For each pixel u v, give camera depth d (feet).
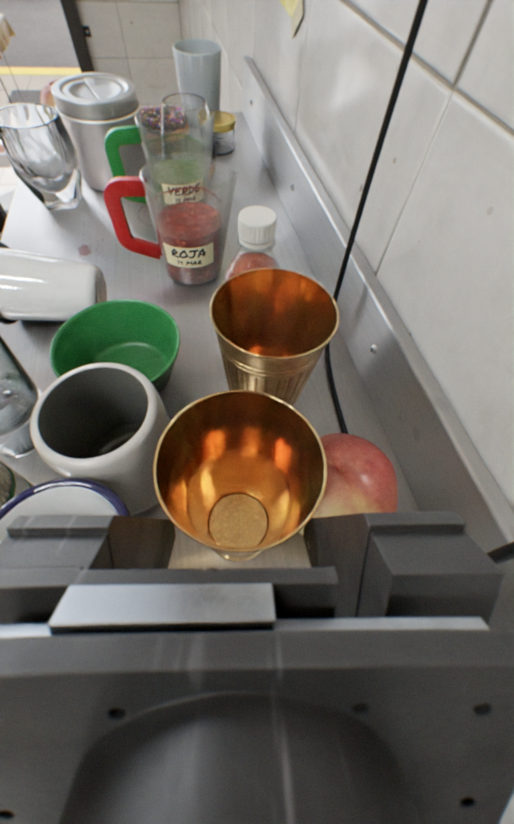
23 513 0.632
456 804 0.221
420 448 0.902
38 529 0.282
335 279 1.268
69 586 0.222
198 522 0.751
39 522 0.288
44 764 0.198
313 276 1.469
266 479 0.816
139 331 1.181
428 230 0.834
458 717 0.192
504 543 0.677
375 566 0.278
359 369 1.183
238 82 2.583
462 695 0.186
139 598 0.214
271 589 0.221
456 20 0.694
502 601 0.705
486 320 0.707
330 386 1.155
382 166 0.980
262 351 0.995
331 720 0.181
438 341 0.855
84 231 1.591
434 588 0.252
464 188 0.717
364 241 1.132
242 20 2.235
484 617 0.263
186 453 0.657
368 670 0.178
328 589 0.228
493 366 0.706
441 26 0.731
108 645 0.187
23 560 0.258
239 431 0.706
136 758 0.168
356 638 0.191
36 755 0.195
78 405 0.814
